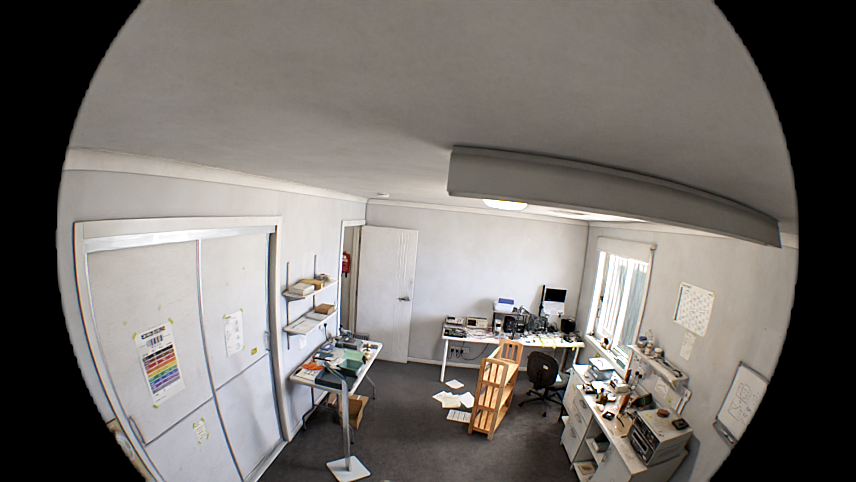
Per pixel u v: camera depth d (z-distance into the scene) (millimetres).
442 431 2995
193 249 1394
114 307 789
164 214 1127
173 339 1201
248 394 1954
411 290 4561
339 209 3612
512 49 267
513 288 4547
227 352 1742
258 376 2124
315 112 534
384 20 236
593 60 249
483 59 299
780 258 788
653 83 249
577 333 4291
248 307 2029
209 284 1588
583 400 2443
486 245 4548
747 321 1095
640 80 254
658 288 2404
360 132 684
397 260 4553
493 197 850
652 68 220
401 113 527
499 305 4353
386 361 4650
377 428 2938
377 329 4649
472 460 2508
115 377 690
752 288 1105
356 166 1265
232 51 265
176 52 226
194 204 1349
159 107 397
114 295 798
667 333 2118
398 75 364
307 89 415
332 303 3638
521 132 560
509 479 2200
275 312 2309
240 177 1708
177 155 971
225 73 323
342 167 1321
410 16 228
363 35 264
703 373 1462
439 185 1790
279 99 453
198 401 1329
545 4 182
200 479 1082
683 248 2064
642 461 1340
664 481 1225
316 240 3059
